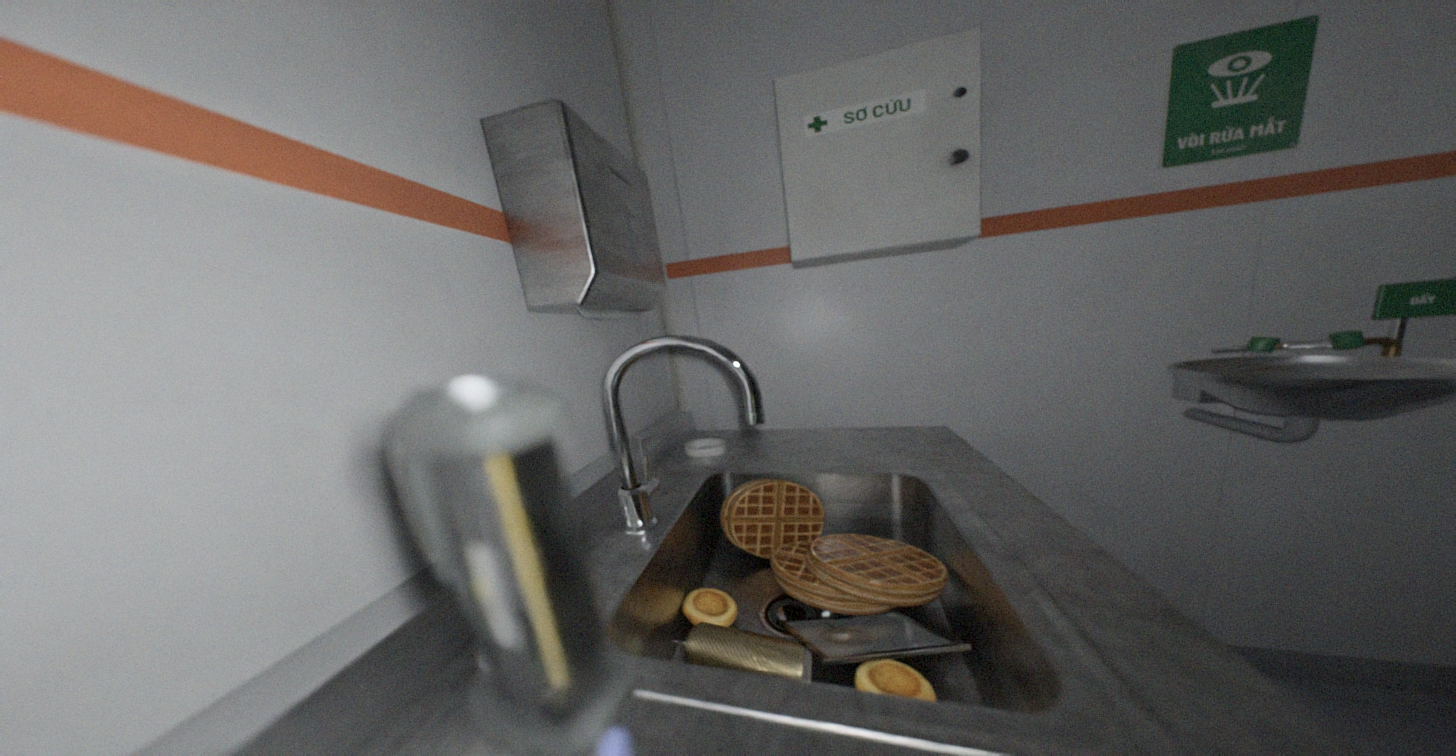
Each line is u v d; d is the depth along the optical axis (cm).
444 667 36.5
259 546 30.4
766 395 114.6
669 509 64.7
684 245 109.6
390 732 30.7
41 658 21.8
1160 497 96.0
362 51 41.0
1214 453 91.1
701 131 101.1
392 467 14.5
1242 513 92.7
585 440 73.3
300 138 35.2
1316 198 76.6
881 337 102.8
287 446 32.5
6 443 21.4
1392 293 69.6
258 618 30.0
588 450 73.9
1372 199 74.8
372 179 40.7
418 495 13.6
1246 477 90.7
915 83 75.8
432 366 45.4
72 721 22.5
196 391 28.0
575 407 71.2
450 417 12.2
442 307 47.3
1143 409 92.4
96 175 24.8
